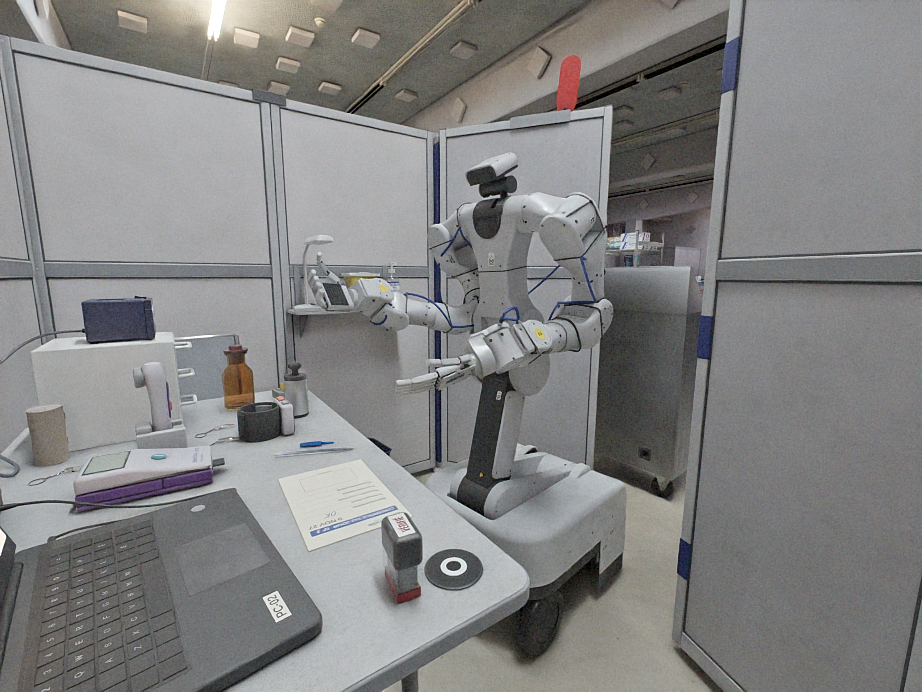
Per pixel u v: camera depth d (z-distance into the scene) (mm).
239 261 1634
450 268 1379
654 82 6770
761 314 925
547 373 1291
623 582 1481
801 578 872
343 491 648
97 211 1381
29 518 576
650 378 1992
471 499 1268
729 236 988
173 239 1506
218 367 1497
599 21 4675
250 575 445
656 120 8422
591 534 1294
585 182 1789
